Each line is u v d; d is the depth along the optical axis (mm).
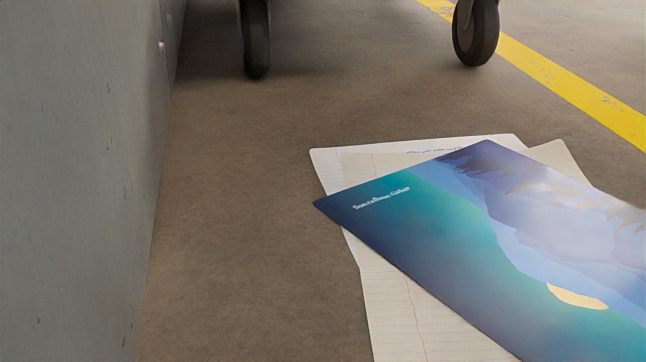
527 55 825
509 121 614
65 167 211
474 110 641
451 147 553
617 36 926
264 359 319
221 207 459
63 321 194
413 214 447
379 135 581
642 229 431
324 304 359
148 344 328
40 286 174
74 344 205
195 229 431
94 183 255
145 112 434
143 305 357
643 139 575
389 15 1038
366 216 445
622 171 516
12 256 154
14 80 166
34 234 173
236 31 935
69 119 222
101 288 252
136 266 344
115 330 273
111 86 310
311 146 558
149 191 423
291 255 403
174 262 396
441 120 616
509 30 951
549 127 601
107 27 311
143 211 388
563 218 442
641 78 743
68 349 197
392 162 525
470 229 429
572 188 483
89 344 225
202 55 818
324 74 747
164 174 507
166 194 476
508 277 380
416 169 513
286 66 775
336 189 483
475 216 445
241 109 640
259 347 327
